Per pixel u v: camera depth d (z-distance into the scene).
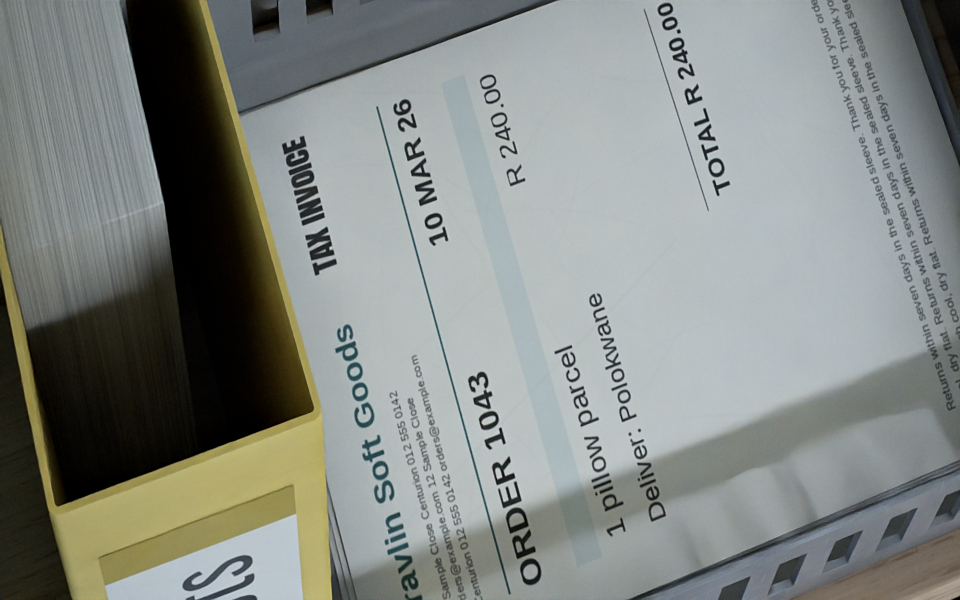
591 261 1.014
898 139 1.039
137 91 0.694
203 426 0.991
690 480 0.983
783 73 1.048
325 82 1.042
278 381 0.729
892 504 0.920
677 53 1.049
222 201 0.769
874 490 0.984
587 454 0.985
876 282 1.015
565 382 0.995
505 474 0.981
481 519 0.974
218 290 0.870
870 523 0.927
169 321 0.735
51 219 0.679
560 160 1.029
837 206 1.027
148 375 0.757
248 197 0.685
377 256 1.011
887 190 1.030
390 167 1.026
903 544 0.970
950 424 0.995
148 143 0.688
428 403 0.990
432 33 1.051
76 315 0.712
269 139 1.028
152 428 0.785
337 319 1.001
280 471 0.665
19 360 0.651
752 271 1.015
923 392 0.999
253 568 0.708
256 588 0.720
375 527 0.971
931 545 0.984
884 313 1.011
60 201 0.681
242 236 0.731
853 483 0.985
